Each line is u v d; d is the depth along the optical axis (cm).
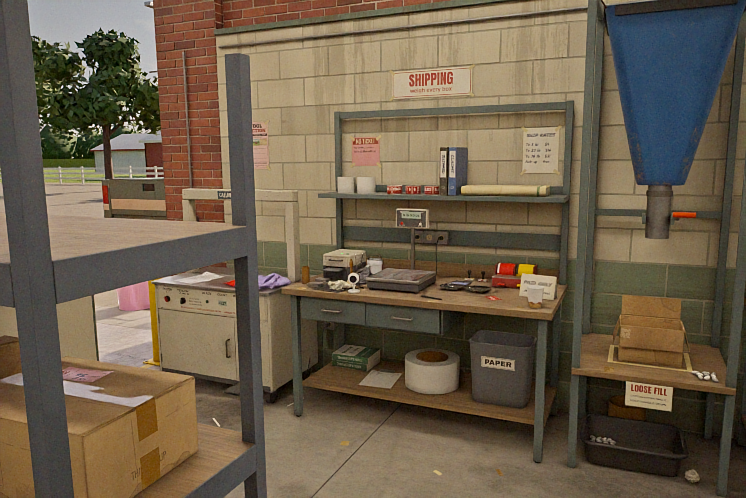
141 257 92.4
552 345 373.4
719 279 333.1
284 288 367.3
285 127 442.0
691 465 318.7
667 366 309.6
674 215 292.0
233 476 117.6
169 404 112.3
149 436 107.6
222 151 468.6
